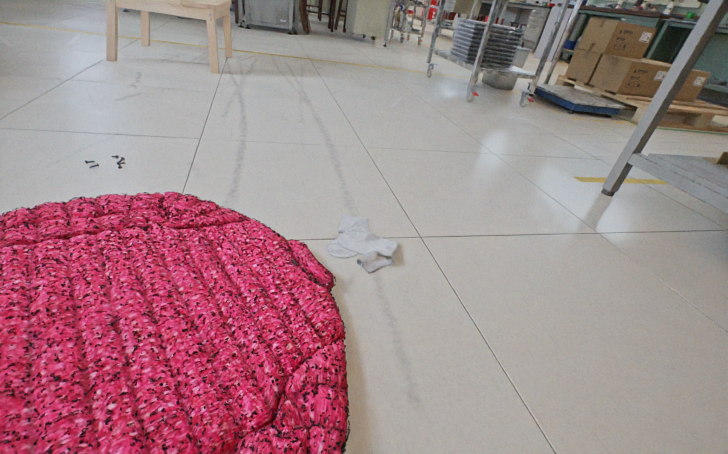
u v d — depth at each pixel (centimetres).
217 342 54.9
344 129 155.6
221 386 50.1
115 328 55.3
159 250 71.1
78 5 337.9
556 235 105.2
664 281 93.3
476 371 61.2
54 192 86.0
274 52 285.5
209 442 43.6
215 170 107.2
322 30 472.7
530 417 55.6
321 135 145.3
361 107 189.1
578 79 315.9
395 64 326.2
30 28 227.7
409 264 83.2
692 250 110.0
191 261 69.3
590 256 98.2
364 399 54.0
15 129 110.0
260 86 193.9
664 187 154.8
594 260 96.8
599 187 143.1
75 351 50.9
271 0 369.4
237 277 67.3
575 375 63.7
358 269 79.0
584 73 310.1
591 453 52.3
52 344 50.6
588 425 56.0
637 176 161.8
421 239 92.7
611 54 296.4
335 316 62.9
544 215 114.9
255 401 48.5
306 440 45.1
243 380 50.4
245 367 52.7
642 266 97.9
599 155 180.6
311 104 179.9
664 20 477.3
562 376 63.1
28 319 54.4
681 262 102.8
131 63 193.8
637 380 64.8
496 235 100.3
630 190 145.5
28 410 43.9
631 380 64.6
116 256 67.3
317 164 121.5
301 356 55.8
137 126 125.5
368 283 75.7
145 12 223.6
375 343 63.0
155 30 288.3
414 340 64.8
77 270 62.8
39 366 48.2
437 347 64.3
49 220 72.6
